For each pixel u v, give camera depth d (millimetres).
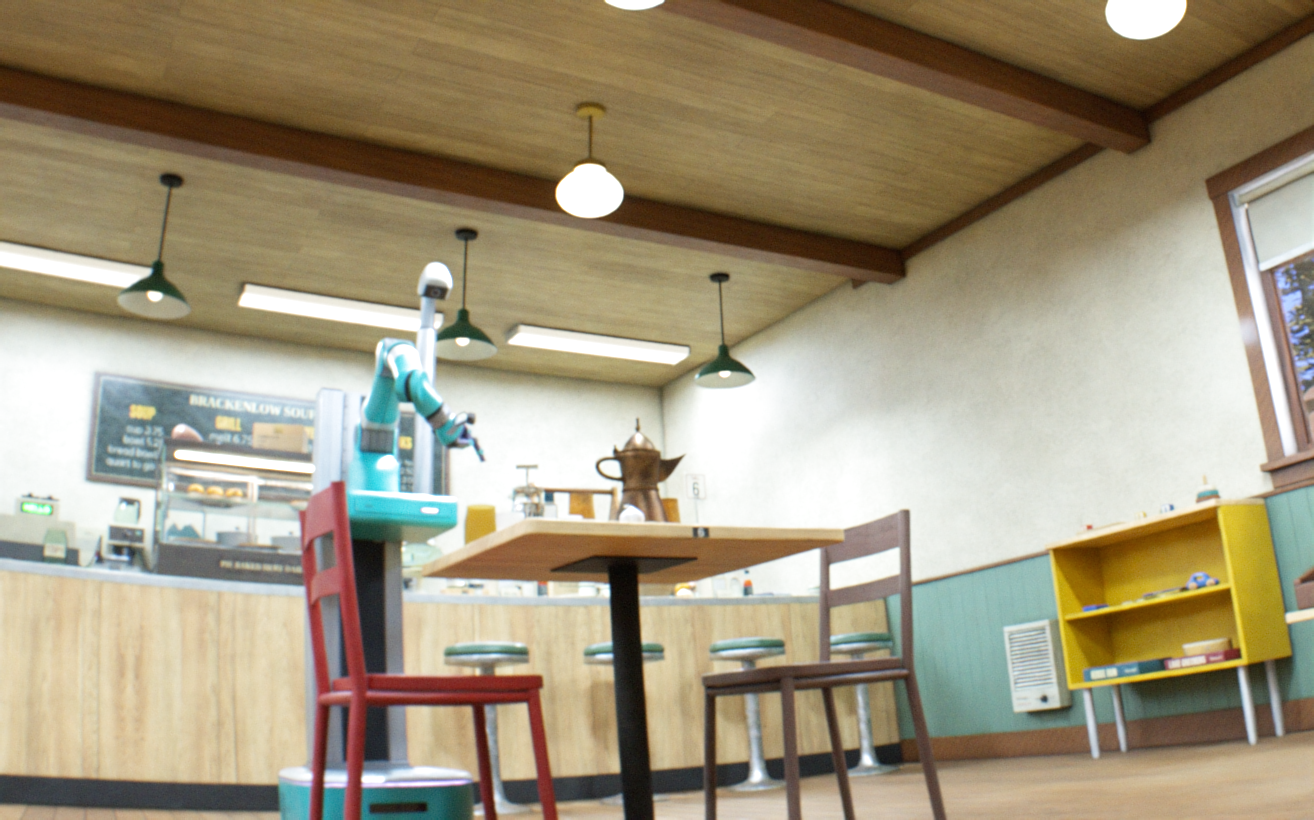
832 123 4992
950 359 5976
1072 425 5233
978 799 3388
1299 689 4060
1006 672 5257
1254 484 4414
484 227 5548
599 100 4575
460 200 4891
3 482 5255
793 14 3981
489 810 2276
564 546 2242
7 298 5616
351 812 1788
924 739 2639
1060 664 4954
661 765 4883
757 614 5522
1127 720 4655
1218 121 4876
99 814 3064
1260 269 4649
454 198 4866
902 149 5299
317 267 5755
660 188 5382
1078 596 4744
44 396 5591
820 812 3475
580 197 4376
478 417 7435
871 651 5348
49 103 3740
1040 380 5444
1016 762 4765
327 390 2832
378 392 2585
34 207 4696
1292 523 4242
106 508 5622
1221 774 3075
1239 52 4796
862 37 4166
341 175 4537
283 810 2304
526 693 2108
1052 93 4797
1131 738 4607
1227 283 4697
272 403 6523
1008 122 5168
